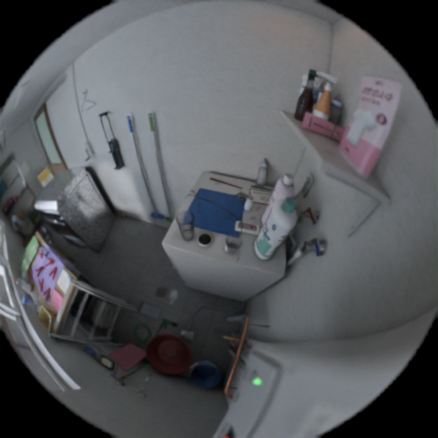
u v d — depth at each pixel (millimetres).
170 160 1062
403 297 70
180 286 1425
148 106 733
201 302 1334
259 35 282
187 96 658
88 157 1124
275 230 454
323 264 396
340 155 229
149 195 1397
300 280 517
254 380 114
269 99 575
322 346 124
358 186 179
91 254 1514
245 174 998
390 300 100
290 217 416
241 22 227
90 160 1250
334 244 365
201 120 770
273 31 236
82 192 1177
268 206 650
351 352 51
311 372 56
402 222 119
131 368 608
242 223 693
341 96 293
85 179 1194
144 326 1094
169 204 1489
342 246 322
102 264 1458
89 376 232
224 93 611
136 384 422
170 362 895
